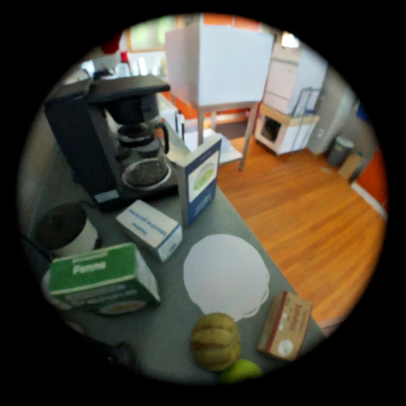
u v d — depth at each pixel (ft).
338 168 7.551
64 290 0.564
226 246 1.419
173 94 5.841
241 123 10.609
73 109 0.908
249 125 5.642
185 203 1.288
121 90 0.971
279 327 0.844
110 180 1.372
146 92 1.037
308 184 6.588
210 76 3.825
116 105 1.114
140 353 0.882
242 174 6.896
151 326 1.000
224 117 11.069
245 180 6.629
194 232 1.513
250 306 1.096
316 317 3.328
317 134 7.393
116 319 1.011
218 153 1.389
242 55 3.742
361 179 6.098
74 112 0.922
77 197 1.775
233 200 5.847
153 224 1.261
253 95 4.711
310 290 3.777
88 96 0.909
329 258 4.359
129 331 0.968
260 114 7.713
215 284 1.201
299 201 5.898
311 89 5.550
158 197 1.761
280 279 1.230
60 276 0.601
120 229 1.511
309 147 8.025
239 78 4.161
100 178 1.318
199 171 1.230
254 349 0.916
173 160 2.273
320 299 3.609
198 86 3.931
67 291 0.563
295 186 6.470
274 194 6.115
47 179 1.627
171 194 1.844
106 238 1.439
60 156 2.091
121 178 1.794
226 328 0.792
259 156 7.911
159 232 1.214
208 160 1.281
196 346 0.757
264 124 7.884
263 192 6.172
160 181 1.758
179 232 1.306
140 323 1.007
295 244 4.685
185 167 1.039
